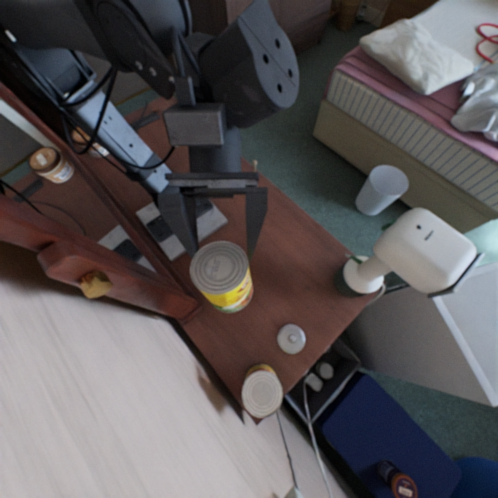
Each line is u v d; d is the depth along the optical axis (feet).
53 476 0.423
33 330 0.626
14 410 0.447
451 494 3.238
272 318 1.789
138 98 6.928
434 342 2.286
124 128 1.277
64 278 0.624
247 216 0.798
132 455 0.604
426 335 2.370
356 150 5.368
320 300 1.844
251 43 0.516
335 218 5.367
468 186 4.108
